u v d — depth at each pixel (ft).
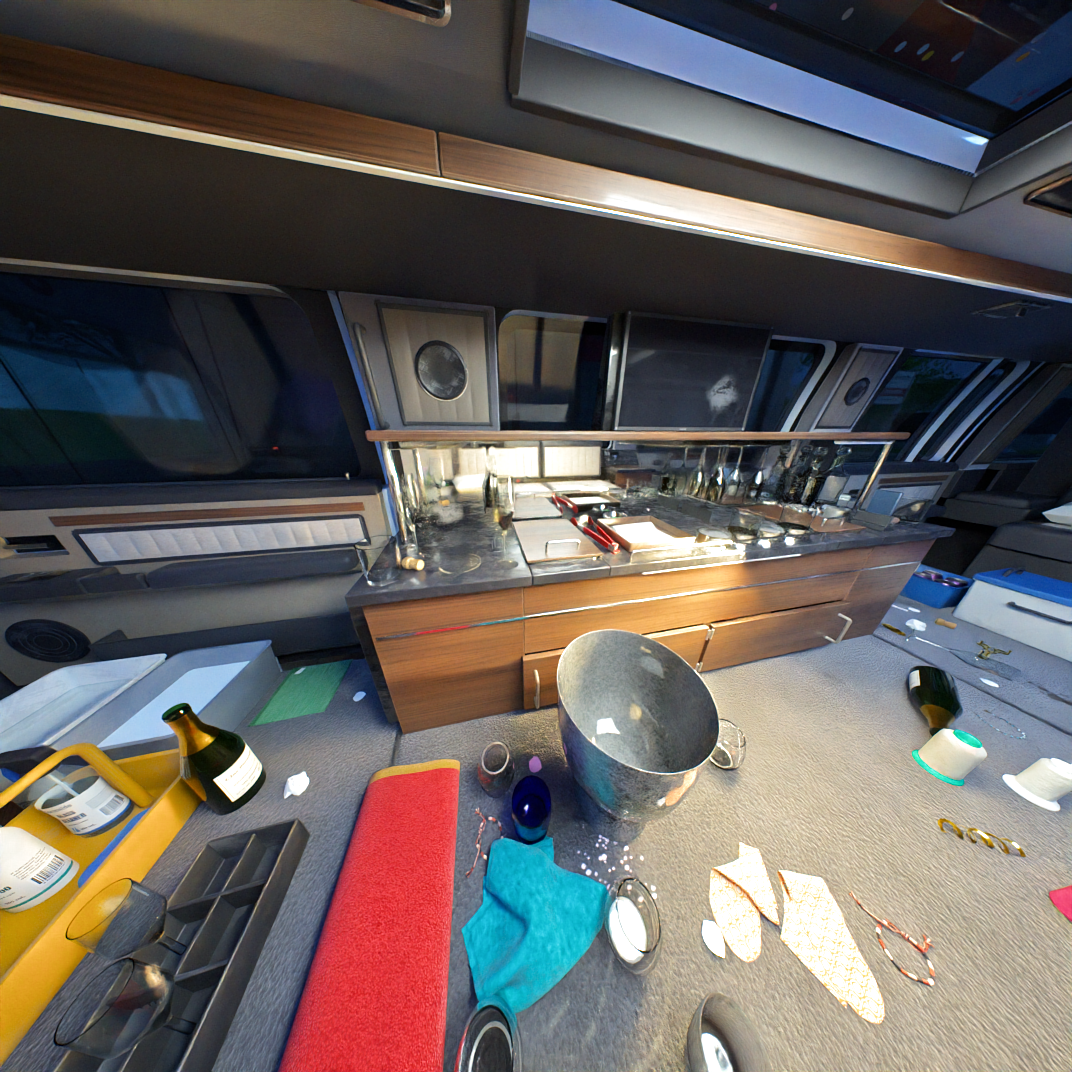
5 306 1.808
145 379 2.164
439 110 1.039
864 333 2.730
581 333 2.581
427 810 1.755
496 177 1.087
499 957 1.305
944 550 5.100
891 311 2.242
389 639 1.935
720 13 0.947
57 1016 1.217
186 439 2.435
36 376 2.032
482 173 1.074
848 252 1.504
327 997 1.148
